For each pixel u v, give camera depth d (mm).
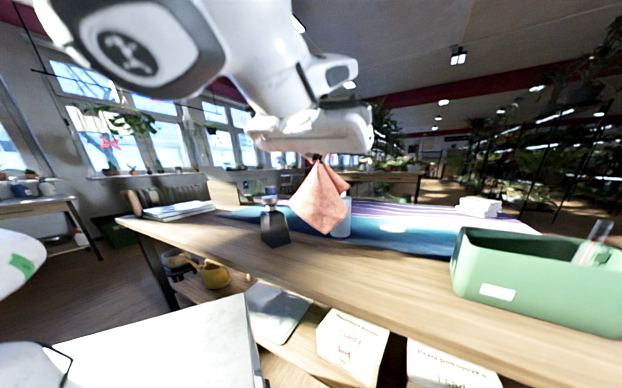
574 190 3328
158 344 367
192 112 2668
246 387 293
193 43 131
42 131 1655
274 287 972
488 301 273
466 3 1639
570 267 216
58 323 960
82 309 1053
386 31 1969
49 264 1560
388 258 421
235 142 3489
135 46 125
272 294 920
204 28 129
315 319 771
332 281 342
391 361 602
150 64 136
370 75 2948
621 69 1747
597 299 214
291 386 668
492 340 224
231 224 689
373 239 524
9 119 1576
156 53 130
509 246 326
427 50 2318
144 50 128
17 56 1507
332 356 582
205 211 879
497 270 255
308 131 254
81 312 1031
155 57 132
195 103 2684
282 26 146
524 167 2669
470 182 4898
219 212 871
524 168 2674
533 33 2045
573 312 228
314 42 2107
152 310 1035
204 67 146
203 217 791
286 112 204
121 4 107
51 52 1709
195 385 297
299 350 644
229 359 335
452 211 803
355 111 214
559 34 2069
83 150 1954
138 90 154
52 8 109
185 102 2587
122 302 1102
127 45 124
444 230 582
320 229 360
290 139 283
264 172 4066
